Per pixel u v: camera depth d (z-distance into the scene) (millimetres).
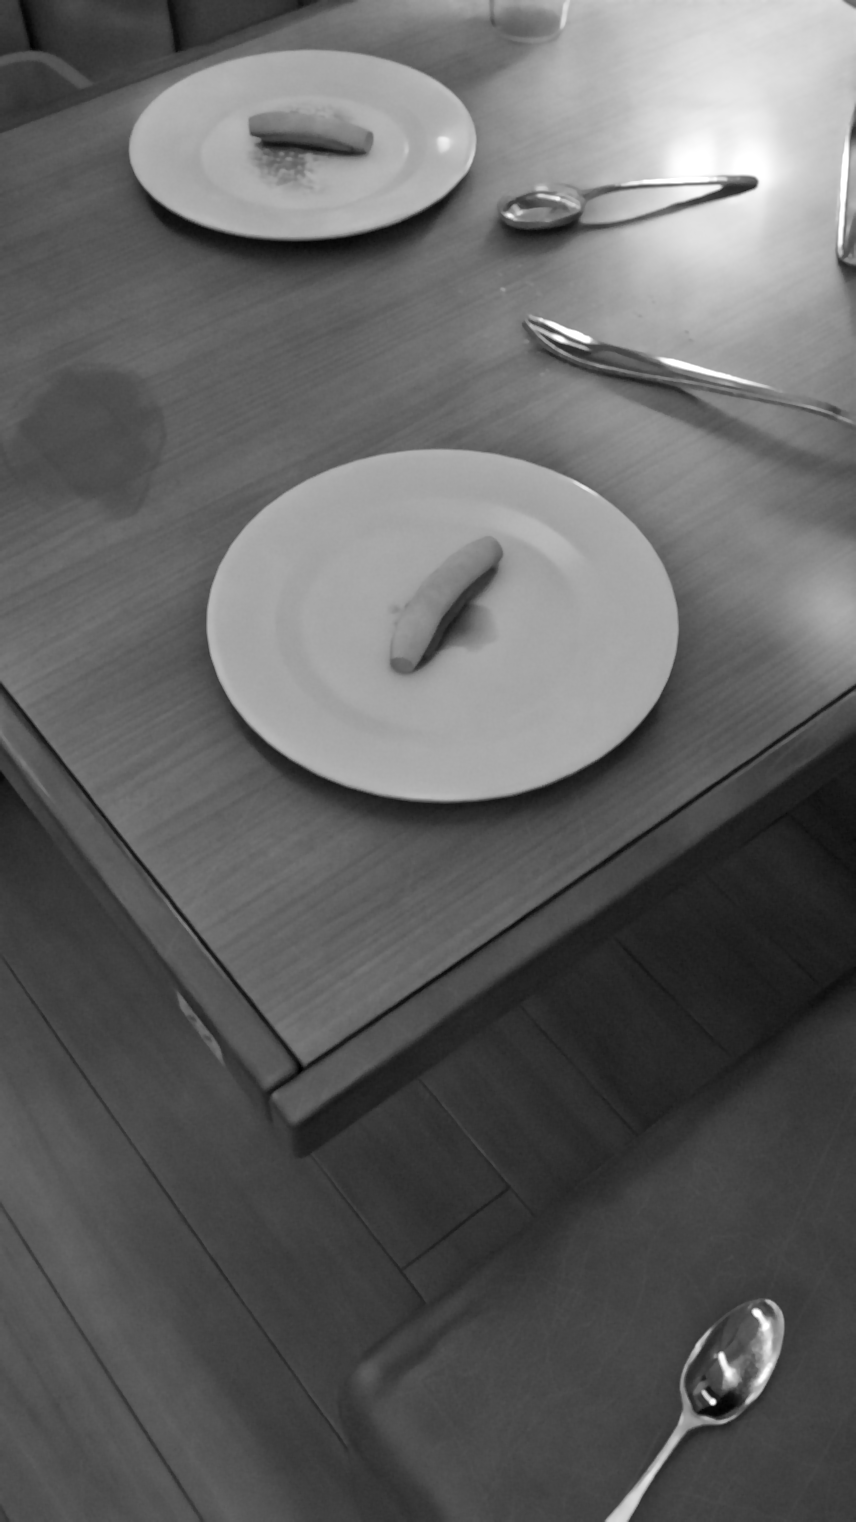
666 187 961
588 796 684
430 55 1079
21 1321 1270
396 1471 794
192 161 974
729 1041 1433
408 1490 789
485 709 703
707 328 889
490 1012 641
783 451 825
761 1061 932
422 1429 797
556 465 816
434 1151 1365
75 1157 1359
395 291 908
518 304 901
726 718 712
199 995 622
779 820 1587
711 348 878
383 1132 1376
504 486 783
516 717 700
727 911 1519
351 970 630
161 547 777
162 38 1543
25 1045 1425
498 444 826
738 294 910
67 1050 1427
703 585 763
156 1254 1306
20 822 1579
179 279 915
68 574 765
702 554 777
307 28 1102
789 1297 839
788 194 975
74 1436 1214
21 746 698
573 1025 1442
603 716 691
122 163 992
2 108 1411
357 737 685
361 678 714
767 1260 852
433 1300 855
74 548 776
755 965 1482
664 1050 1427
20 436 827
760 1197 874
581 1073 1414
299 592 745
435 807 680
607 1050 1426
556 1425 798
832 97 1050
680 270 924
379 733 690
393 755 678
